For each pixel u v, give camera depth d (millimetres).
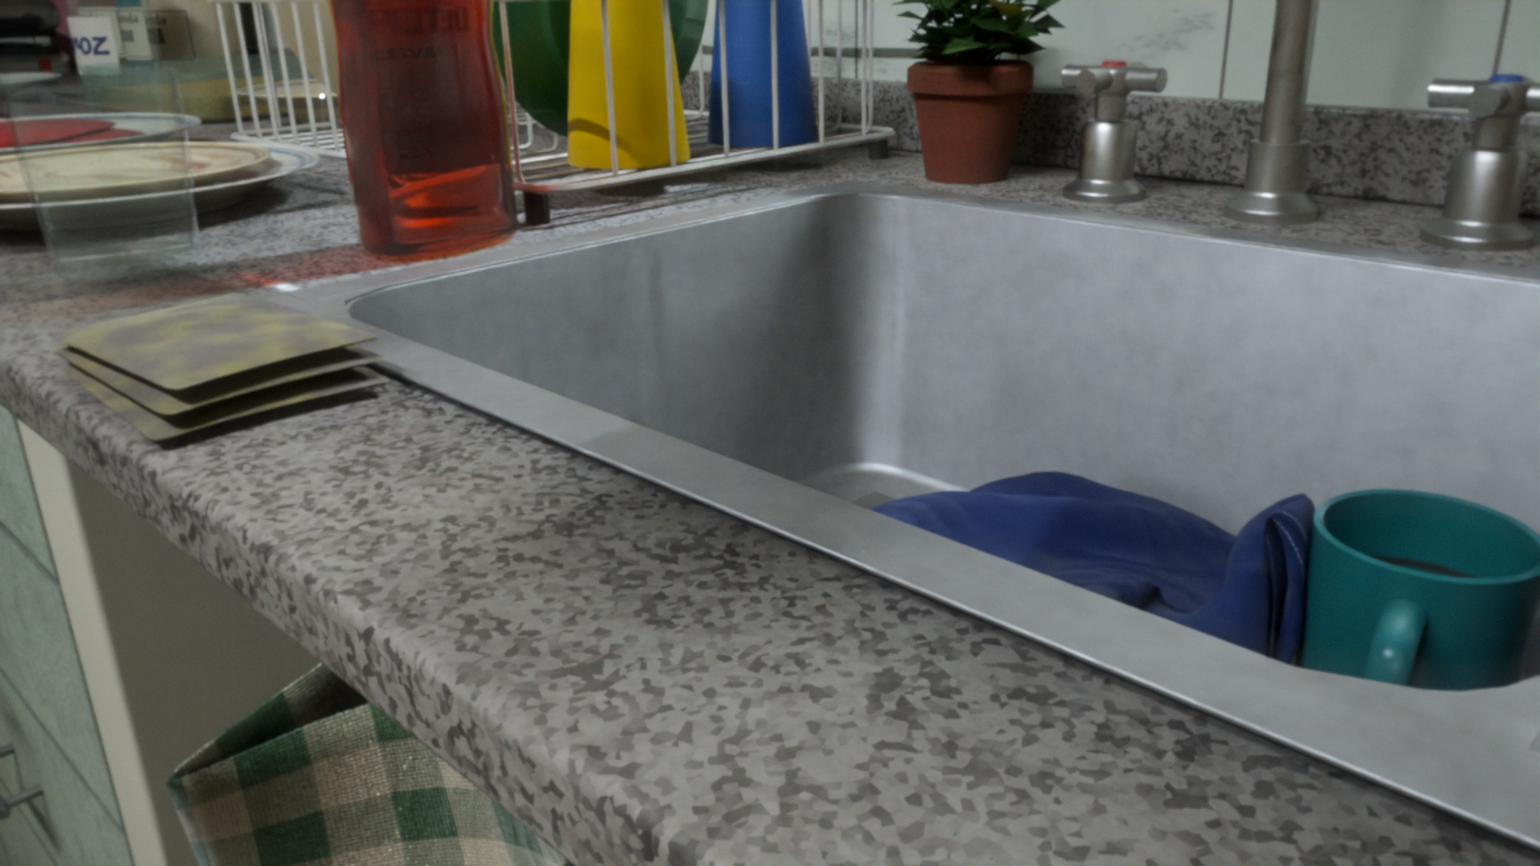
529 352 584
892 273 727
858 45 926
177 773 356
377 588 266
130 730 625
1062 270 645
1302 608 471
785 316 710
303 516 303
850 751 207
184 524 327
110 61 1378
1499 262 530
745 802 194
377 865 406
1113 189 682
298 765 386
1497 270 508
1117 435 643
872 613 251
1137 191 685
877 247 726
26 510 655
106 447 364
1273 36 604
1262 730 207
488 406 372
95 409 384
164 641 626
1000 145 745
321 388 381
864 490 738
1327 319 551
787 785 198
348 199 750
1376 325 537
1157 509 582
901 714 217
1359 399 549
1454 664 432
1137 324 620
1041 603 249
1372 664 411
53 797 870
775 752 207
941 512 558
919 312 721
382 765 399
